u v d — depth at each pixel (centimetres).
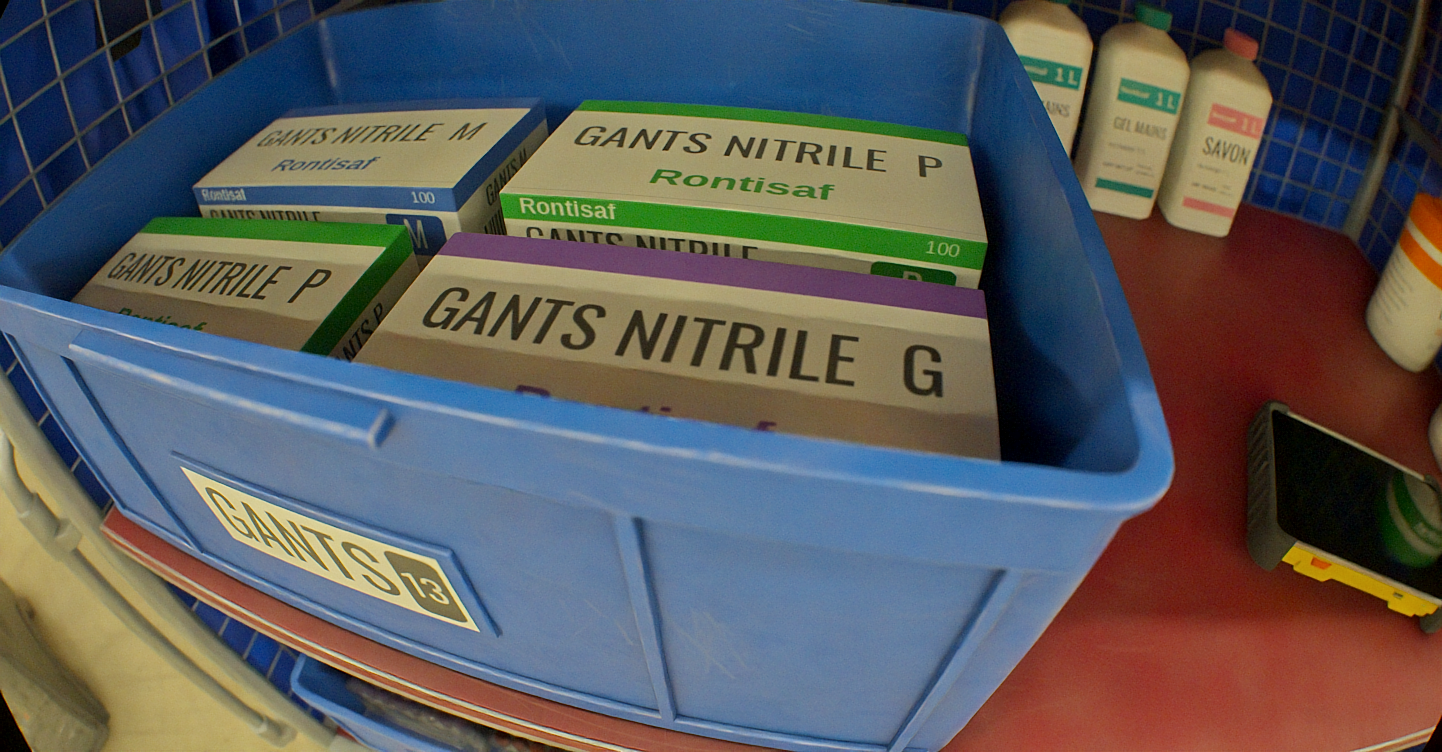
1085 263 21.2
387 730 54.7
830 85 48.9
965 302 28.0
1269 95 52.7
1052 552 15.3
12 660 56.2
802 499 15.6
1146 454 15.0
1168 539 37.5
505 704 31.3
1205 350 50.7
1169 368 49.1
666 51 49.5
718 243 34.5
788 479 15.3
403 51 52.5
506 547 21.2
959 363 25.3
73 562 35.9
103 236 33.1
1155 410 16.0
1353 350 50.7
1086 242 21.7
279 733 61.3
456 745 67.2
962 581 17.6
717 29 47.6
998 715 30.5
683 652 23.8
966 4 69.6
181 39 40.9
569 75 52.1
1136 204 64.9
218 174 39.9
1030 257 28.8
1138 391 16.5
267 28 51.1
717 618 21.4
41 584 95.6
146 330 18.6
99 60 32.8
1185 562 36.1
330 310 27.9
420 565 23.3
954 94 47.1
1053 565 15.7
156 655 91.6
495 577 23.0
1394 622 29.3
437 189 35.6
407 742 54.1
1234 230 66.0
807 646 21.6
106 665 86.8
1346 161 64.4
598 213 34.6
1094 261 20.9
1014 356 29.9
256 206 39.0
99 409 25.0
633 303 28.0
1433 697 23.8
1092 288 20.4
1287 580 33.9
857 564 17.9
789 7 45.5
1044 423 24.0
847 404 23.9
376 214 37.7
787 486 15.4
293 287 29.3
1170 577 35.5
